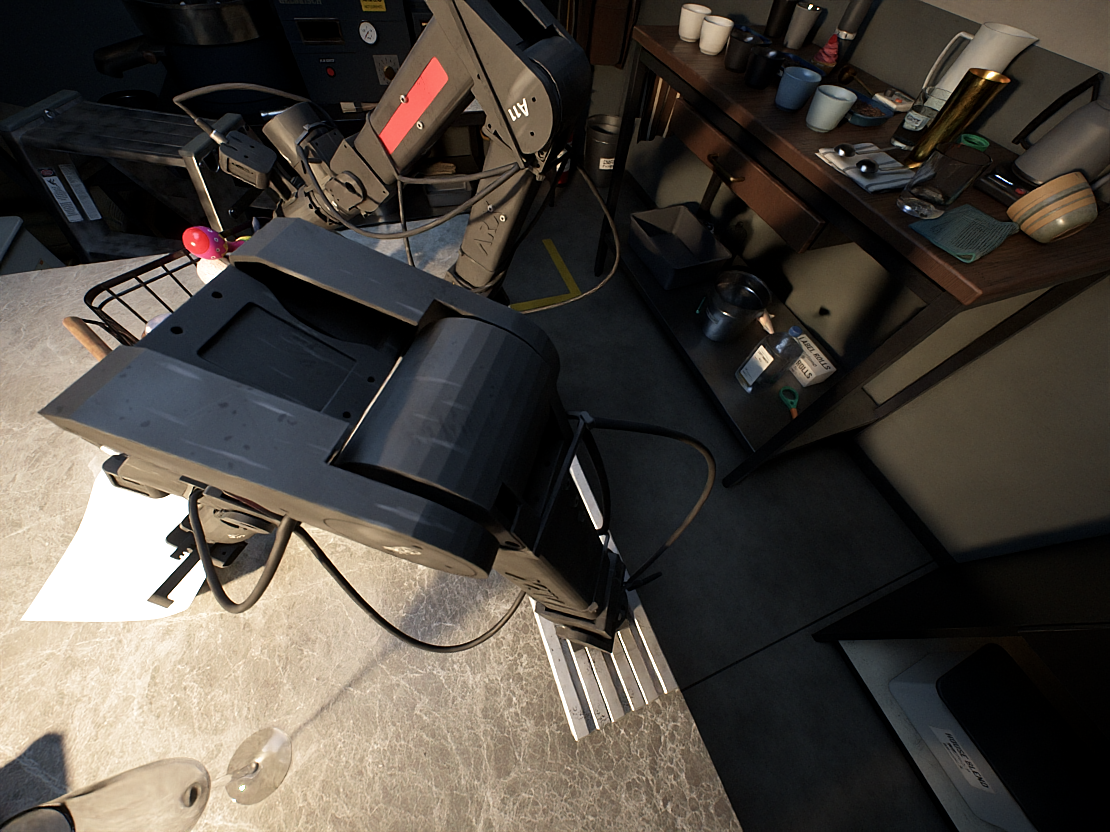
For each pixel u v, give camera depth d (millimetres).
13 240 1186
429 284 132
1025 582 836
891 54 1058
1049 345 924
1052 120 834
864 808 943
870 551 1288
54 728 377
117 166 1030
